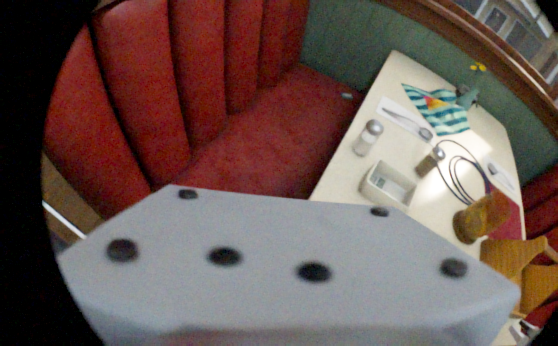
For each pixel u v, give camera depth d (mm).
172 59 501
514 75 795
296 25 950
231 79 768
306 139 919
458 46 859
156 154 556
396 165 559
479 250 488
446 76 1001
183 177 695
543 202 881
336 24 1049
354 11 963
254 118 908
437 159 499
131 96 394
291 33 968
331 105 1073
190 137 736
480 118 891
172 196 63
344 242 52
